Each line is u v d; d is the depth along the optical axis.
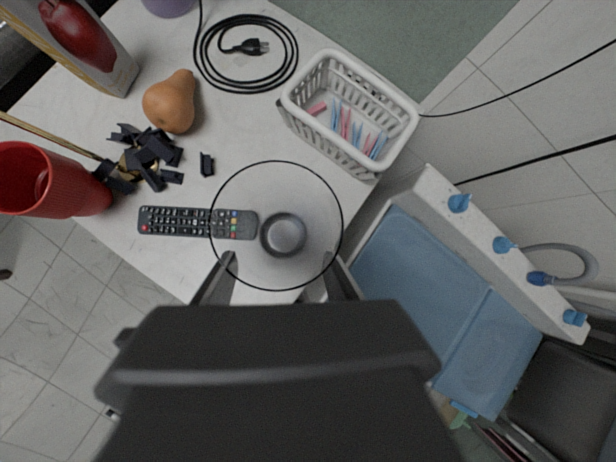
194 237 0.246
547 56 0.161
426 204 0.311
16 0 0.139
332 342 0.050
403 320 0.059
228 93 0.265
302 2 0.253
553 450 0.385
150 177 0.230
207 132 0.261
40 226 0.882
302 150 0.277
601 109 0.169
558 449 0.378
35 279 0.876
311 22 0.276
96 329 0.918
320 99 0.278
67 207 0.173
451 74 0.230
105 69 0.200
